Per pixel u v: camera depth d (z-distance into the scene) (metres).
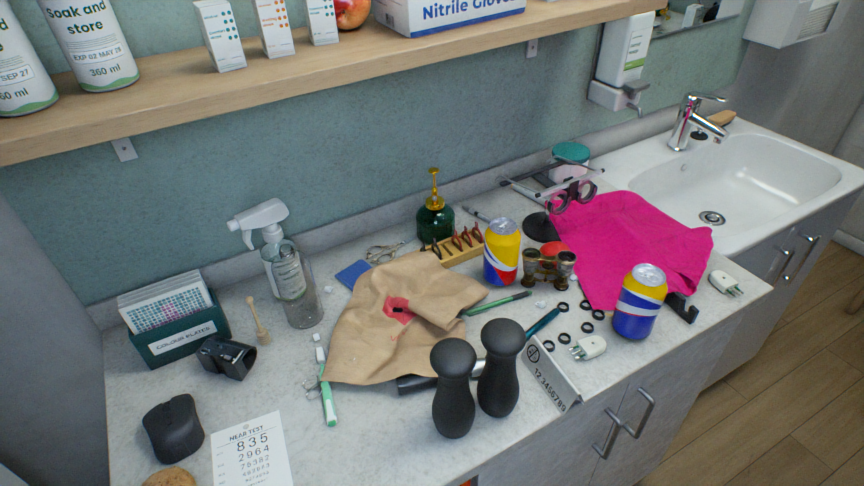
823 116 1.912
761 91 1.578
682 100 1.263
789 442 1.561
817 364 1.778
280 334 0.863
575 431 0.865
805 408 1.648
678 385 1.029
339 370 0.769
